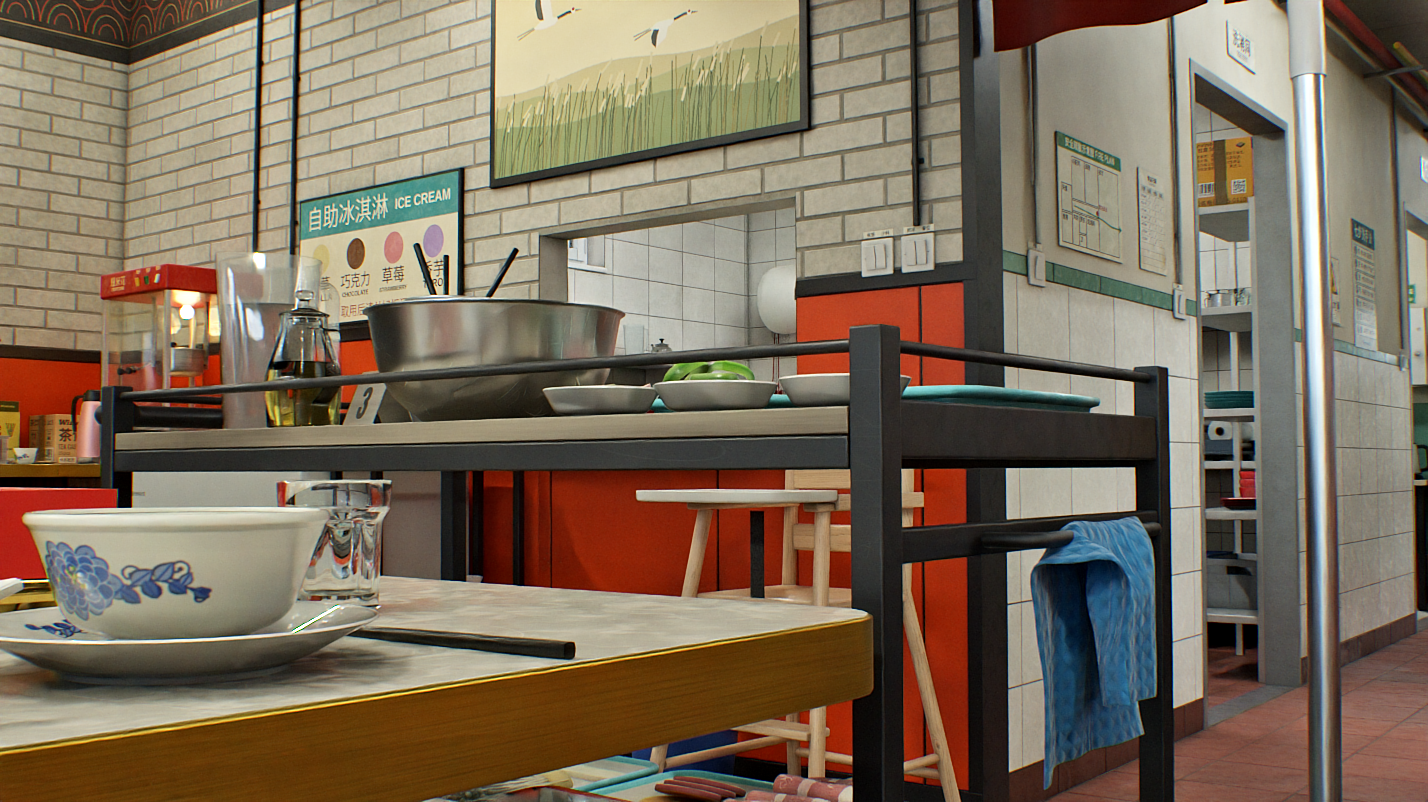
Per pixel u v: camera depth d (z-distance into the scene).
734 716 0.617
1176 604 4.206
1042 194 3.561
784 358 8.541
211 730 0.417
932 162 3.243
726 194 3.616
